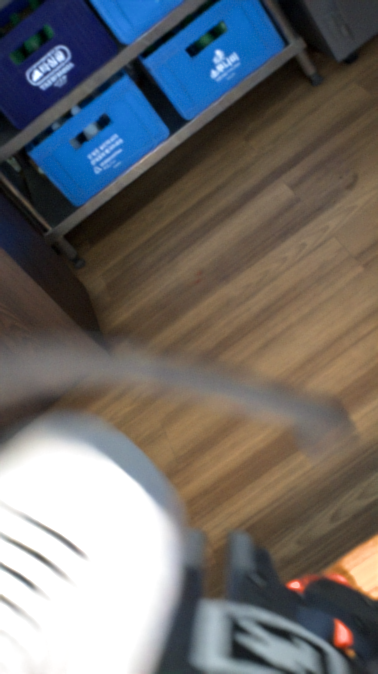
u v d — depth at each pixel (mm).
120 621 105
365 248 2064
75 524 102
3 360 102
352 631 228
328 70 2699
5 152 2521
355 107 2478
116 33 2446
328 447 127
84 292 2609
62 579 104
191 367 105
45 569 103
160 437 2050
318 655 156
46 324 2234
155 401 2146
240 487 1808
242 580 248
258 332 2091
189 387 105
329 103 2571
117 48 2460
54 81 2458
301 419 108
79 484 103
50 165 2584
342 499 1642
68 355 102
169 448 2008
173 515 116
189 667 140
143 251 2635
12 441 2387
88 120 2544
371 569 664
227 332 2158
